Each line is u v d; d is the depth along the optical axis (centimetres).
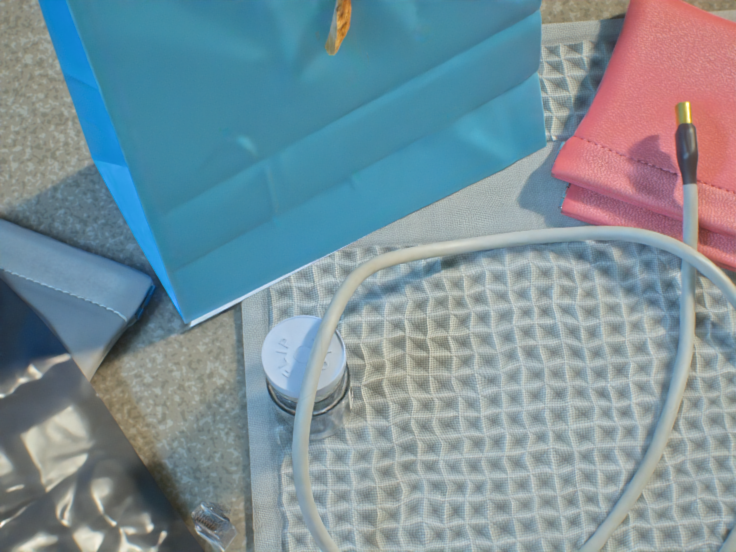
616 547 61.1
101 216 67.2
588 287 65.1
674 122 66.0
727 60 66.9
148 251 65.8
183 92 53.3
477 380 63.8
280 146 58.8
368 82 58.3
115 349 65.0
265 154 58.7
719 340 64.0
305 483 58.4
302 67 55.4
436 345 64.4
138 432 63.7
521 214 66.3
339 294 59.6
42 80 69.7
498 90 63.3
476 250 65.2
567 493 62.0
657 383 63.5
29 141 68.6
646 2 68.1
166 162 55.8
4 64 70.1
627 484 62.0
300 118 57.9
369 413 63.4
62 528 59.6
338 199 63.5
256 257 63.7
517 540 61.4
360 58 57.0
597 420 63.0
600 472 62.2
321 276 65.6
